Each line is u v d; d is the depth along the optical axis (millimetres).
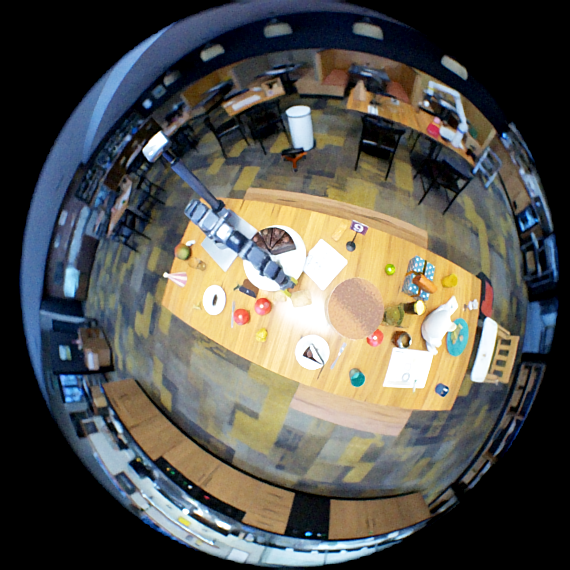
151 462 641
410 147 1637
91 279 3181
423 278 569
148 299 2023
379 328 738
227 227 425
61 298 2149
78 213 2581
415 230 1044
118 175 3325
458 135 623
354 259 823
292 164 1901
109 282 2545
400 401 631
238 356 1597
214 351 1657
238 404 1500
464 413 840
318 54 1095
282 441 1332
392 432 797
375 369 703
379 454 1068
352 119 1923
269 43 1340
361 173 1697
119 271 2439
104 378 2113
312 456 1229
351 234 848
